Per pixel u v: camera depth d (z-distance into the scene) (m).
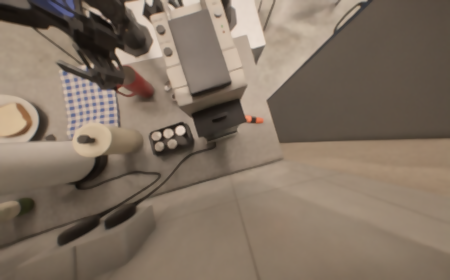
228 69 0.202
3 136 0.434
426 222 0.122
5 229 0.427
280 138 1.056
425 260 0.097
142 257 0.164
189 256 0.142
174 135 0.447
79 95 0.457
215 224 0.182
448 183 0.178
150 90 0.443
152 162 0.443
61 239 0.178
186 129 0.424
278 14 1.482
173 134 0.448
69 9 0.191
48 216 0.429
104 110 0.449
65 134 0.452
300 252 0.114
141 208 0.222
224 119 0.238
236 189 0.286
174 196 0.365
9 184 0.282
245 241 0.139
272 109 1.060
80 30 0.224
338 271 0.097
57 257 0.163
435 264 0.095
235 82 0.200
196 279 0.116
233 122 0.237
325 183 0.217
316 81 0.592
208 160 0.443
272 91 1.400
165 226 0.217
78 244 0.165
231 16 0.669
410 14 0.335
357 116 0.473
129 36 0.594
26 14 0.186
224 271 0.115
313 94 0.624
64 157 0.346
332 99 0.542
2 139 0.445
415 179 0.196
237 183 0.324
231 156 0.444
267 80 1.412
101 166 0.425
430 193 0.154
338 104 0.524
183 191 0.389
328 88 0.546
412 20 0.333
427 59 0.326
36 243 0.347
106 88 0.322
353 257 0.104
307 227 0.138
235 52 0.204
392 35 0.362
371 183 0.191
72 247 0.165
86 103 0.453
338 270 0.098
